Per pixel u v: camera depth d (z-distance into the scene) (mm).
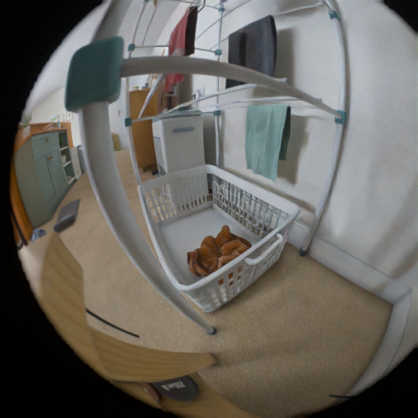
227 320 296
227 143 723
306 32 234
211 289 381
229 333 259
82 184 1033
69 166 956
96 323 135
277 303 344
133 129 1032
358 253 351
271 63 299
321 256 459
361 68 191
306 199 473
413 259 178
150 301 305
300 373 124
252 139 465
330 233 428
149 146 1211
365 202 312
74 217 535
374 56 140
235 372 149
